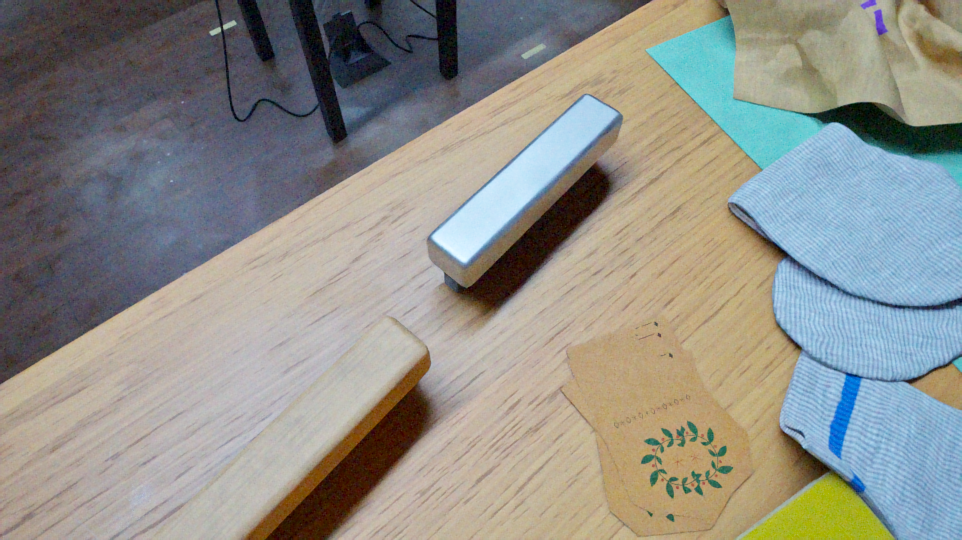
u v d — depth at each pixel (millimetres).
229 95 1366
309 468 221
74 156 1449
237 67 1594
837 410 264
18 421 267
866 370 269
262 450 223
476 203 278
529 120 353
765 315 291
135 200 1383
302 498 230
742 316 291
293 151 1452
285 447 224
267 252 310
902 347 278
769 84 362
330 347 284
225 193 1392
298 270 304
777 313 289
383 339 245
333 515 248
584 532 244
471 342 285
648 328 287
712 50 381
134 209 1371
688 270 304
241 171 1423
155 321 291
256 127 1490
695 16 398
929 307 288
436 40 1642
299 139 1471
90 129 1491
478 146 343
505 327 289
